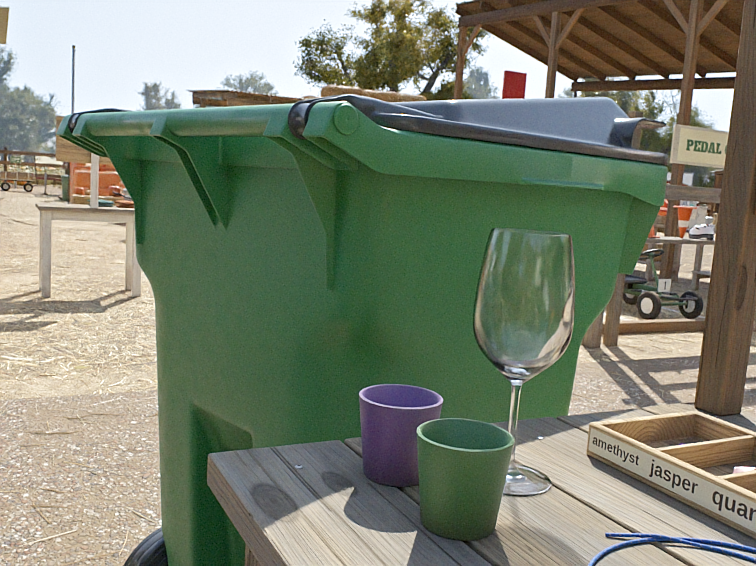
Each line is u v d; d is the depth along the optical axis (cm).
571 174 116.3
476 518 53.7
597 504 62.0
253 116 94.9
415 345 106.7
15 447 259.1
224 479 62.6
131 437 276.3
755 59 85.6
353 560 50.2
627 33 1122.7
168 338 139.2
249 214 115.8
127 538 201.3
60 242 916.1
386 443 62.0
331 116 83.6
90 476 239.5
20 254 777.6
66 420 289.5
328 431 108.7
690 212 539.4
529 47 1346.9
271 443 116.6
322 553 50.9
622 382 408.3
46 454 254.8
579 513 60.1
